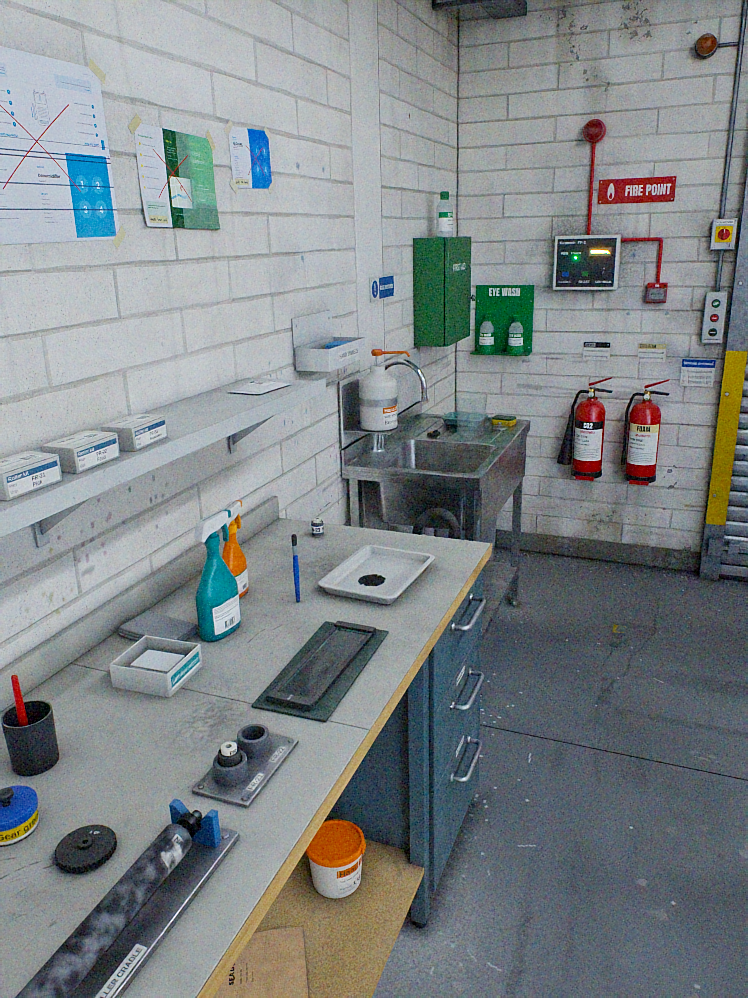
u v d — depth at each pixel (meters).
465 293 3.578
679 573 3.971
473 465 3.095
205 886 1.026
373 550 2.058
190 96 1.805
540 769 2.556
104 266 1.600
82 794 1.204
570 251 3.663
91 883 1.036
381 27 2.793
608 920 1.992
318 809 1.162
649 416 3.674
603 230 3.654
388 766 1.906
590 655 3.231
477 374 4.095
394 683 1.478
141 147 1.663
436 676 1.794
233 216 2.020
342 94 2.549
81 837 1.098
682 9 3.277
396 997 1.806
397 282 3.192
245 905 0.995
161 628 1.663
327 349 2.351
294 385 2.011
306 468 2.565
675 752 2.621
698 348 3.658
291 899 1.830
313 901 1.822
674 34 3.315
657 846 2.225
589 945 1.924
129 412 1.715
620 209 3.599
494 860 2.191
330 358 2.361
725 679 3.034
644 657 3.205
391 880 1.876
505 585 3.432
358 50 2.620
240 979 1.627
